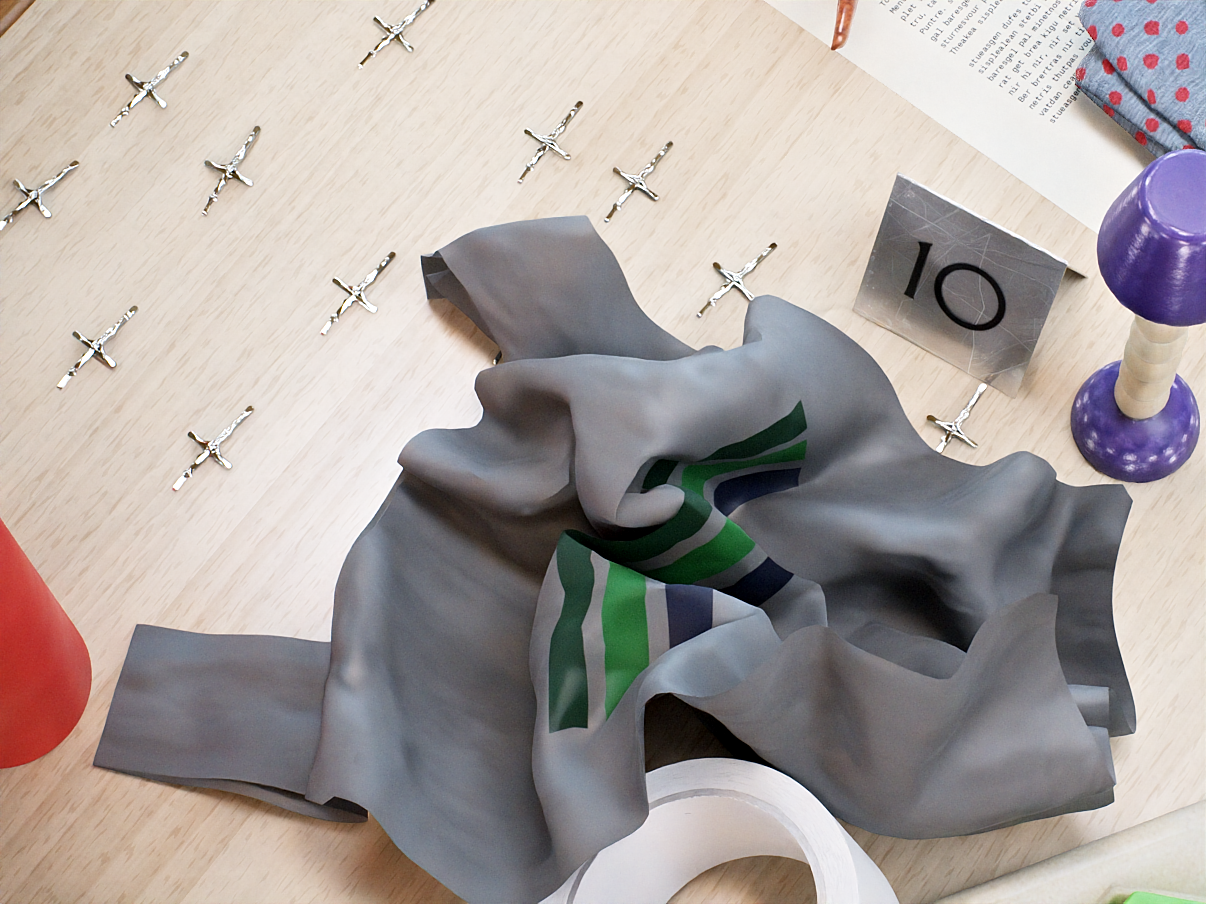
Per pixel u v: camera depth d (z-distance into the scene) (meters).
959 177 0.982
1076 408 0.940
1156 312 0.815
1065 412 0.948
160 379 0.951
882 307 0.954
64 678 0.878
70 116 0.990
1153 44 0.965
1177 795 0.897
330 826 0.892
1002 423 0.946
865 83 0.996
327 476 0.938
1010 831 0.892
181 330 0.958
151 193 0.978
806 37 1.003
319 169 0.982
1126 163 0.984
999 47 1.002
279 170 0.982
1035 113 0.992
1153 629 0.919
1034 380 0.953
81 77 0.996
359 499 0.935
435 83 0.995
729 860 0.877
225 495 0.935
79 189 0.979
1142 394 0.904
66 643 0.876
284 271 0.967
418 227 0.974
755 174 0.982
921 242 0.930
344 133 0.988
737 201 0.978
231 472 0.938
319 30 1.003
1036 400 0.950
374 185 0.980
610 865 0.845
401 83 0.995
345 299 0.960
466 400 0.949
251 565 0.926
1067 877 0.875
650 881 0.865
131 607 0.920
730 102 0.993
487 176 0.981
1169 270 0.799
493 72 0.997
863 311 0.959
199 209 0.976
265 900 0.883
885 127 0.990
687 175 0.982
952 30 1.004
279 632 0.917
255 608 0.920
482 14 1.006
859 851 0.831
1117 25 0.969
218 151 0.985
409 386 0.951
